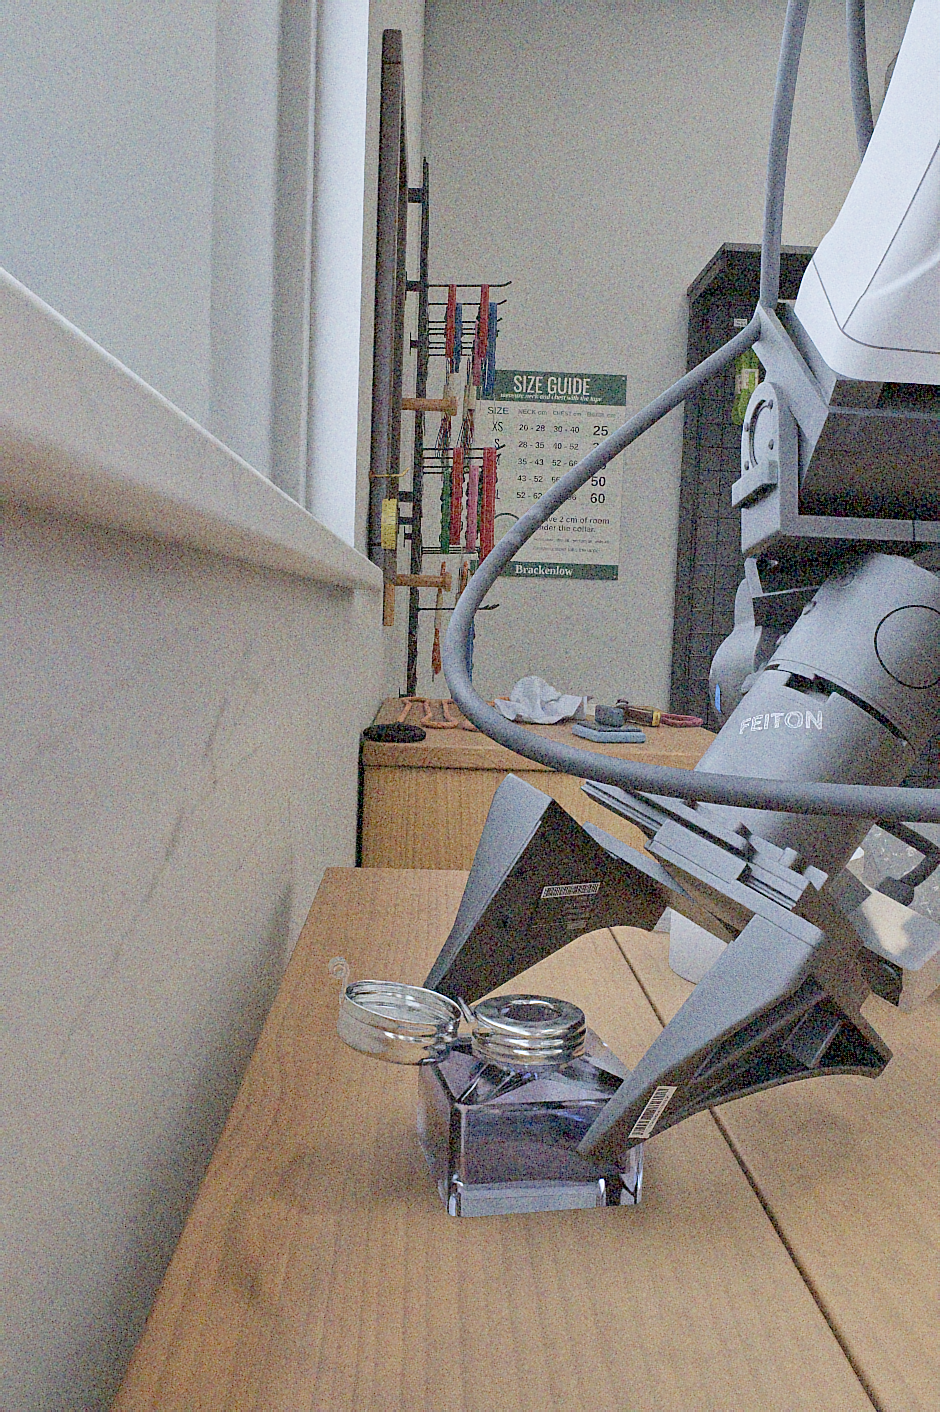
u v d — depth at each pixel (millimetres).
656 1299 286
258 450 1167
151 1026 364
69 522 265
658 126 3922
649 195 3939
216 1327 269
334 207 1199
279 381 1163
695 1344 269
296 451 1169
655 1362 262
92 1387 309
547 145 3914
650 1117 326
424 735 1470
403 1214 322
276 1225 314
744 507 414
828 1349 269
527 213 3929
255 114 1141
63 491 199
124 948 327
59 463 166
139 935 344
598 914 413
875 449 373
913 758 381
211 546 381
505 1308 281
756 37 3909
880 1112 401
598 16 3886
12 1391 246
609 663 4062
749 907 324
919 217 331
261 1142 362
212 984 469
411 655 2354
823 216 3965
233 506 302
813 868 338
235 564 491
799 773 365
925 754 4039
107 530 296
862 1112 401
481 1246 307
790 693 377
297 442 1168
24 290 147
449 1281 291
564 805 1461
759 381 3972
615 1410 246
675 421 4003
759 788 227
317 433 1217
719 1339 271
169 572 368
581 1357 263
